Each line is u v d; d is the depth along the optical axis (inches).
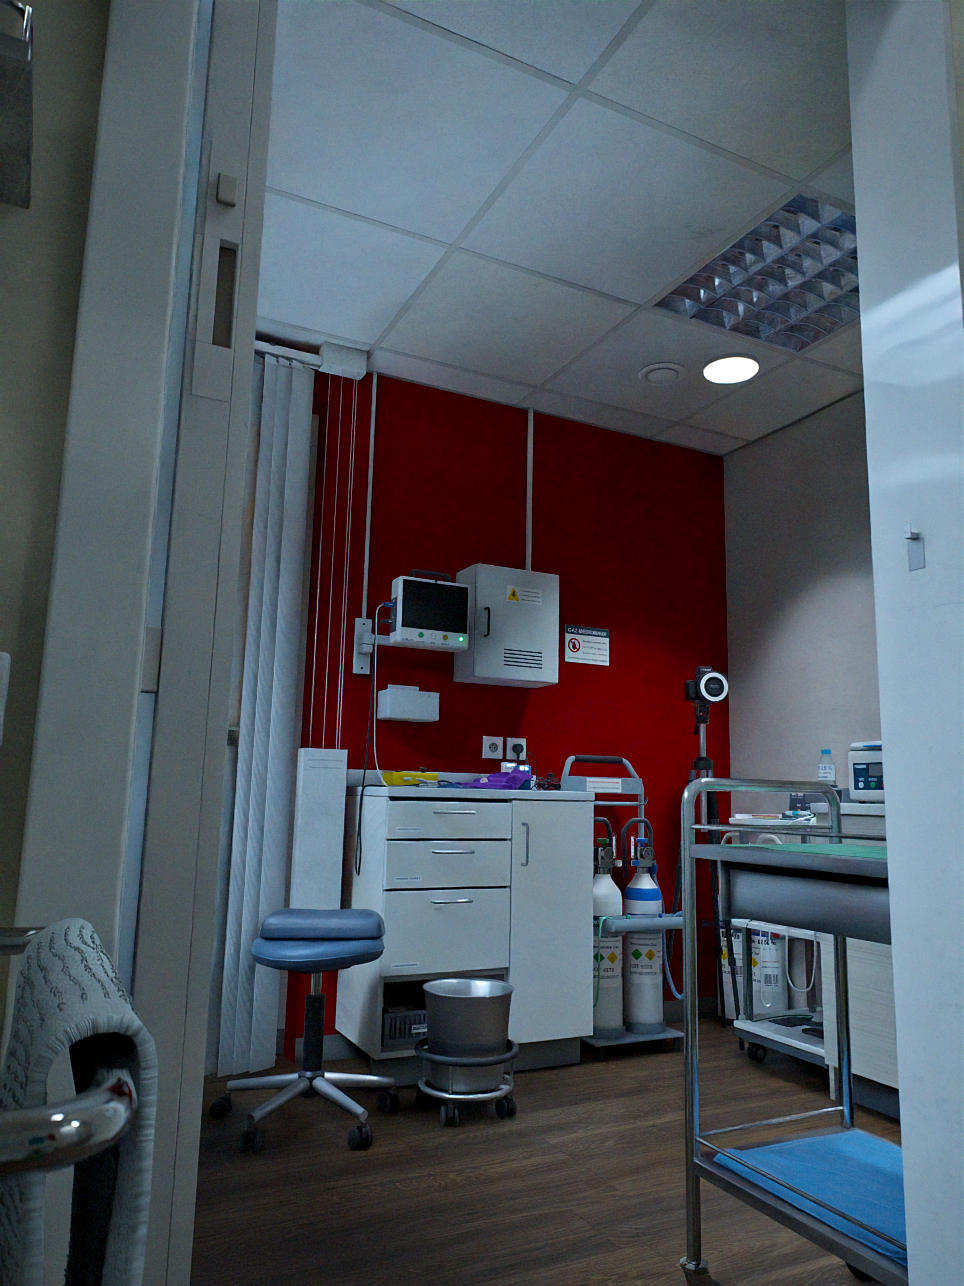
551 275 108.84
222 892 111.15
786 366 130.31
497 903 114.33
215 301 29.32
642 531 153.91
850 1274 67.40
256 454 121.28
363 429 133.04
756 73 77.98
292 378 123.48
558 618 134.99
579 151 87.82
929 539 42.64
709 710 155.13
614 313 117.02
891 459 45.02
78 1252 14.73
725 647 158.69
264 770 114.99
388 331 122.68
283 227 100.74
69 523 22.99
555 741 140.48
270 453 121.06
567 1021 116.48
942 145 44.06
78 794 22.23
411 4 71.92
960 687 40.49
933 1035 40.08
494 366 132.17
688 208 95.97
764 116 82.85
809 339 123.42
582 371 133.24
